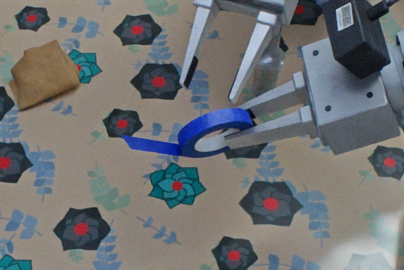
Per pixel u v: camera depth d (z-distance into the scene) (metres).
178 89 1.141
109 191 1.058
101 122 1.119
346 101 0.786
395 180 1.038
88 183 1.067
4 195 1.065
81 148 1.097
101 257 1.007
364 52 0.724
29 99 1.129
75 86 1.141
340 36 0.733
